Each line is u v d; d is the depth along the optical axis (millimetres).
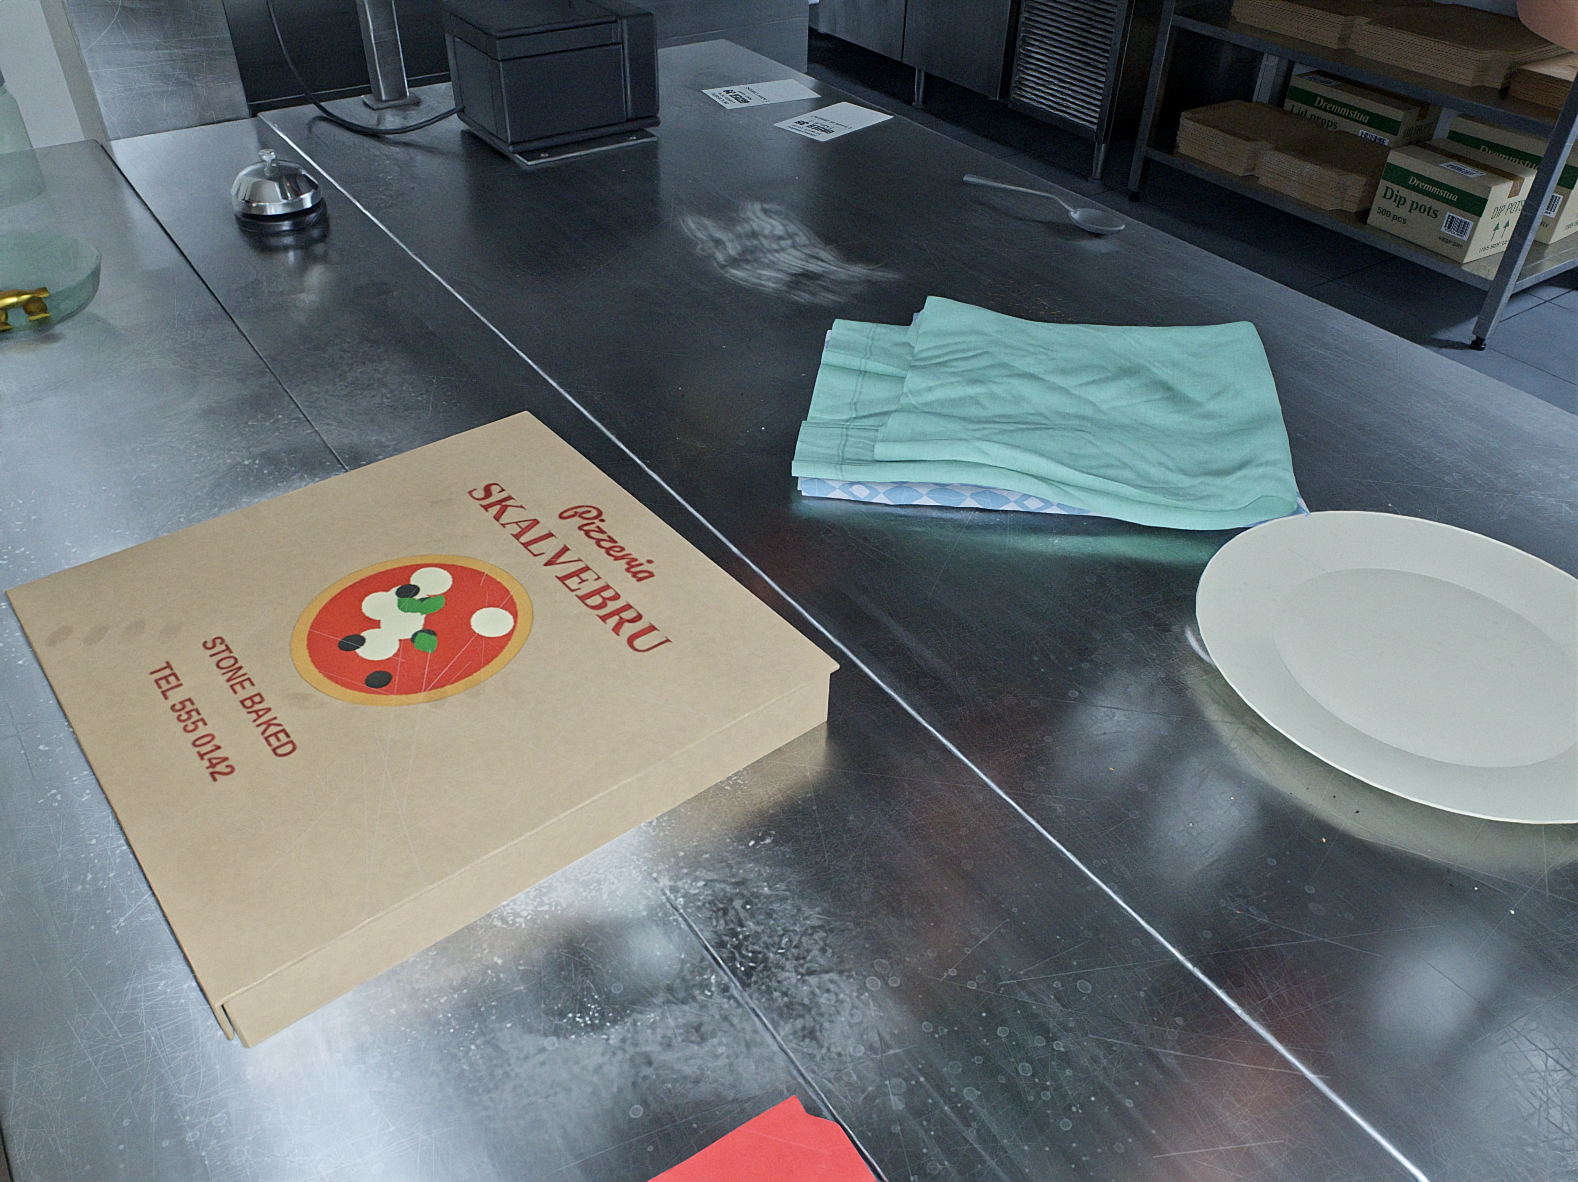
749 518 823
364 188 1265
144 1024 519
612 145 1374
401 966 545
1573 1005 546
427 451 799
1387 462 901
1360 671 709
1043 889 588
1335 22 3248
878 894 583
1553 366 3080
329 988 525
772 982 544
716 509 830
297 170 1170
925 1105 501
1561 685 704
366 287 1083
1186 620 751
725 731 618
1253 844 614
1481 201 3026
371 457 868
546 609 677
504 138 1327
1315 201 3409
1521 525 842
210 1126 486
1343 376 1004
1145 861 603
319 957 512
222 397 927
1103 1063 518
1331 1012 540
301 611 670
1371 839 618
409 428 900
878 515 830
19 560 765
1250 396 911
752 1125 433
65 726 654
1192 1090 509
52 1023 519
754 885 586
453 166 1321
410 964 546
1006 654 722
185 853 539
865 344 1002
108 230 1164
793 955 556
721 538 806
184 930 508
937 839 611
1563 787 633
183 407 914
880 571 781
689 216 1230
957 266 1153
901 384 950
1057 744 665
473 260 1133
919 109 4549
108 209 1204
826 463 844
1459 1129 499
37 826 601
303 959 501
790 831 612
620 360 990
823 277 1125
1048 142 4301
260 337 1004
